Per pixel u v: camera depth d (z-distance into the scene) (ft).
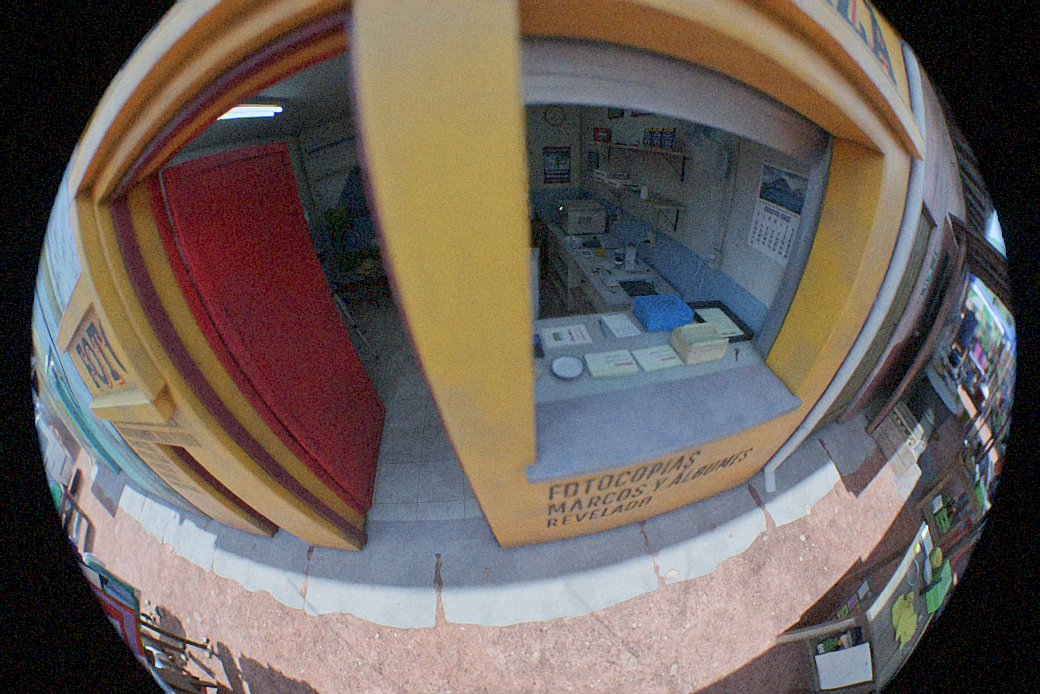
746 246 3.934
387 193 1.094
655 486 3.619
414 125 0.932
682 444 2.659
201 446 1.994
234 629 2.131
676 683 2.238
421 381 8.024
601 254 7.931
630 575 3.991
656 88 1.528
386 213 1.149
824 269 2.192
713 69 1.232
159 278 1.261
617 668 2.709
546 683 2.632
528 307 1.586
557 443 2.809
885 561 1.402
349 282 12.933
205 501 3.132
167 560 2.404
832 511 3.699
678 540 4.339
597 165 9.359
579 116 9.696
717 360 3.665
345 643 2.864
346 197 10.243
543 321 4.568
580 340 4.153
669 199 5.869
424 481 5.669
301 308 3.980
